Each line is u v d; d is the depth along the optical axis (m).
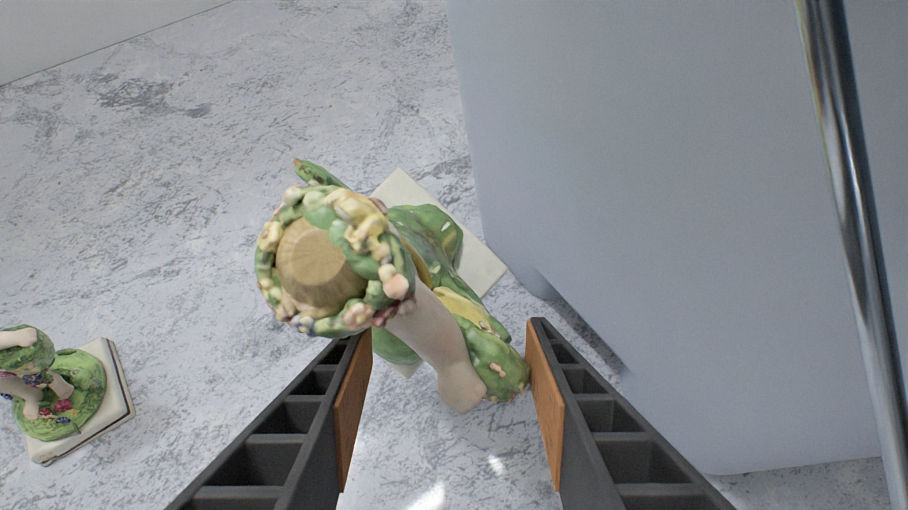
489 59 0.208
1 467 0.325
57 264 0.387
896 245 0.111
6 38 0.448
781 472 0.294
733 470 0.264
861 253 0.075
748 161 0.130
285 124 0.431
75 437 0.318
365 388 0.147
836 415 0.161
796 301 0.146
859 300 0.079
